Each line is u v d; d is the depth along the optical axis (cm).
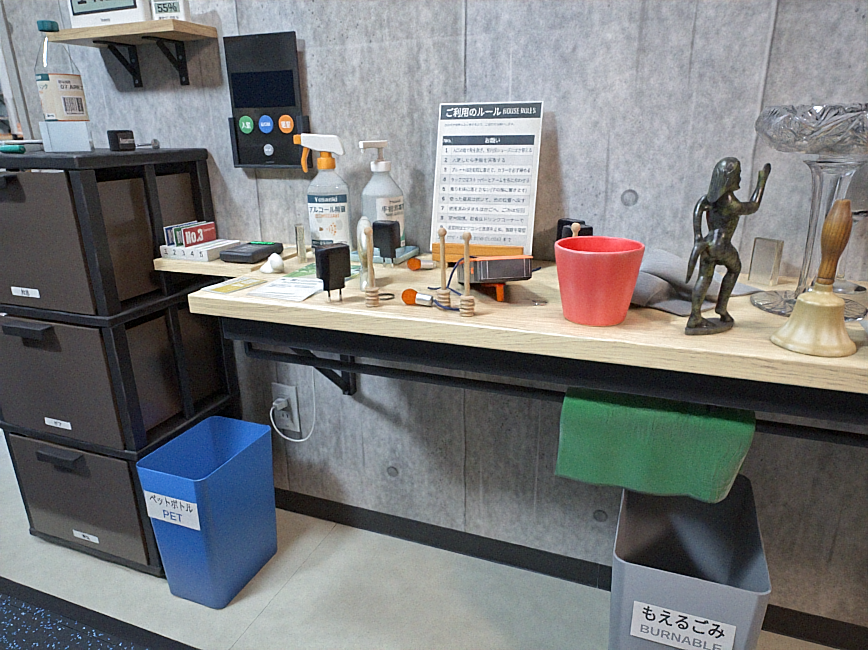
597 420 78.2
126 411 116.8
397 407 132.2
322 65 113.8
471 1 100.6
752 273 92.5
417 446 133.5
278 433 147.8
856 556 105.8
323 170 120.7
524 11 98.1
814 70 86.6
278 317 86.0
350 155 117.5
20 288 116.0
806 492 105.5
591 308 72.5
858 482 101.8
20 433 131.8
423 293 89.5
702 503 106.9
